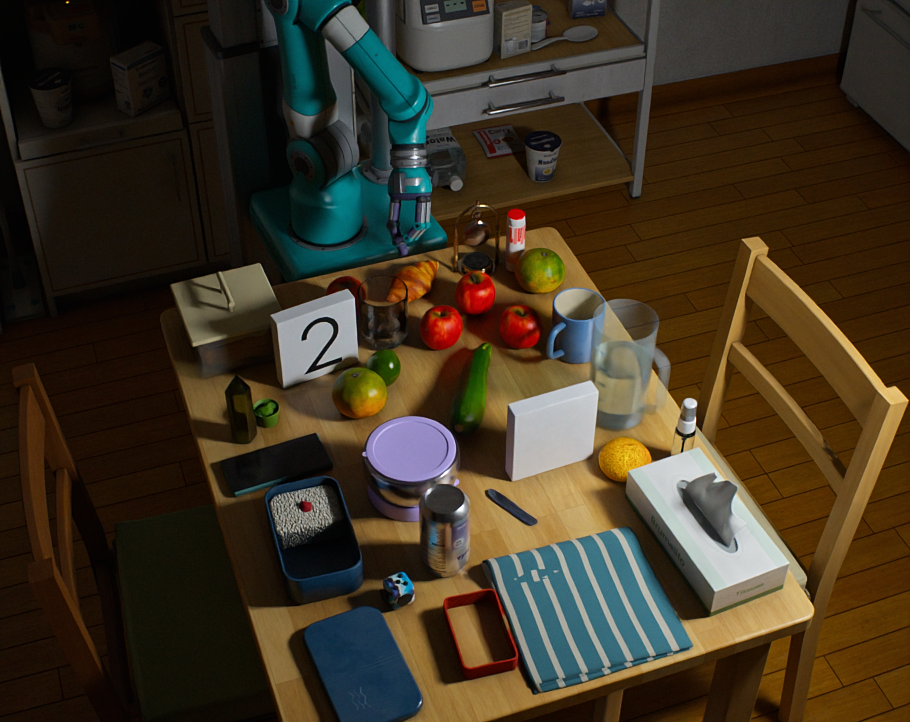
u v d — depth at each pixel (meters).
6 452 2.925
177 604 2.049
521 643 1.684
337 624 1.697
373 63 2.119
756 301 2.160
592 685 1.643
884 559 2.694
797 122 3.921
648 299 3.312
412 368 2.074
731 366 2.288
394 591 1.709
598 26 3.390
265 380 2.054
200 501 2.820
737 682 1.830
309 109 2.261
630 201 3.621
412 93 2.118
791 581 1.761
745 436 2.958
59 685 2.474
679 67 3.939
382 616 1.707
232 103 2.412
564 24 3.398
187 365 2.080
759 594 1.735
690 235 3.507
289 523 1.788
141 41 3.263
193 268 3.367
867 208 3.599
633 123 3.913
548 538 1.819
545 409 1.827
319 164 2.300
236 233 2.618
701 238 3.497
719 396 2.327
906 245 3.477
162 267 3.259
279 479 1.889
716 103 3.998
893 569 2.675
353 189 2.394
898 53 3.660
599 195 3.641
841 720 2.413
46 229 3.081
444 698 1.630
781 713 2.391
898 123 3.737
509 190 3.527
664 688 2.471
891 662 2.506
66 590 1.698
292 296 2.205
